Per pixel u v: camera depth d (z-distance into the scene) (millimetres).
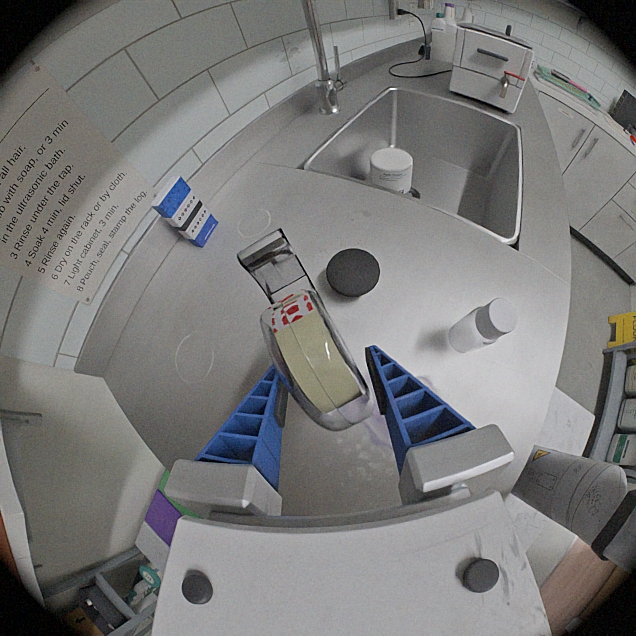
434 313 236
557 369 185
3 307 111
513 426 181
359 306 253
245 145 354
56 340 201
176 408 254
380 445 206
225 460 52
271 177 348
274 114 358
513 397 191
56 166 117
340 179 319
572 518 88
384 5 297
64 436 233
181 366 270
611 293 868
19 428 129
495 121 350
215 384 255
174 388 263
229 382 252
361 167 532
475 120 384
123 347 302
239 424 72
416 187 547
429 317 236
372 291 256
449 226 264
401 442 54
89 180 167
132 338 302
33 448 164
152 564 449
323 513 191
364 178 582
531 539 190
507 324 140
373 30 366
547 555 485
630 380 557
